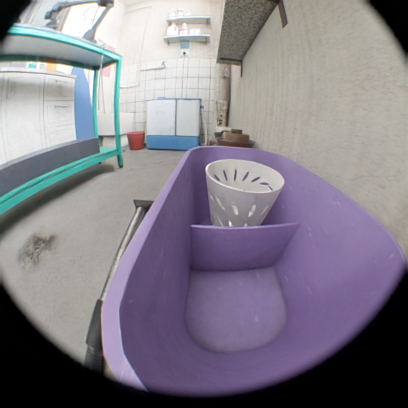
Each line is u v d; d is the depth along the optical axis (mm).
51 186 476
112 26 998
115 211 434
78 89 831
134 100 1595
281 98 387
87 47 352
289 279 173
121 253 244
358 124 112
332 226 127
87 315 79
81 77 829
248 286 208
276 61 373
